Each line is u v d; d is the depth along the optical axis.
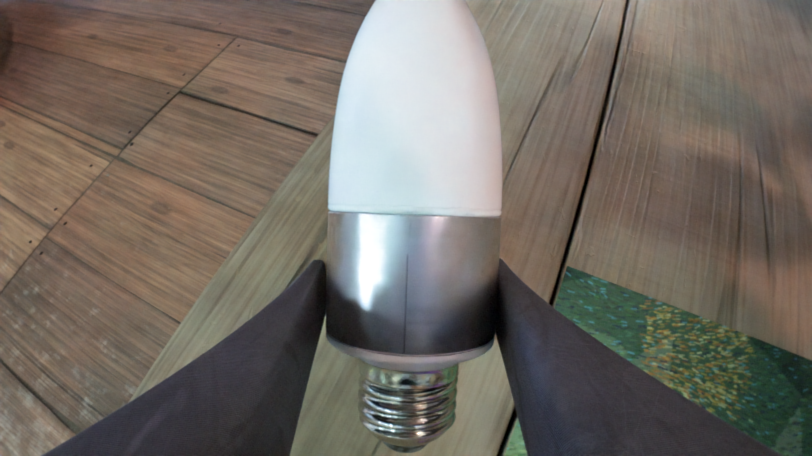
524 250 0.180
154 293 0.847
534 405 0.071
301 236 0.187
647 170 0.200
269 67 1.217
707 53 0.251
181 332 0.165
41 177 1.037
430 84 0.089
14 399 0.724
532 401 0.073
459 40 0.092
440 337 0.090
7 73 1.334
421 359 0.090
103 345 0.788
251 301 0.172
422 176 0.088
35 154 1.088
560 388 0.066
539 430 0.068
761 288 0.164
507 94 0.231
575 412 0.061
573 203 0.191
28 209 0.981
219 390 0.066
